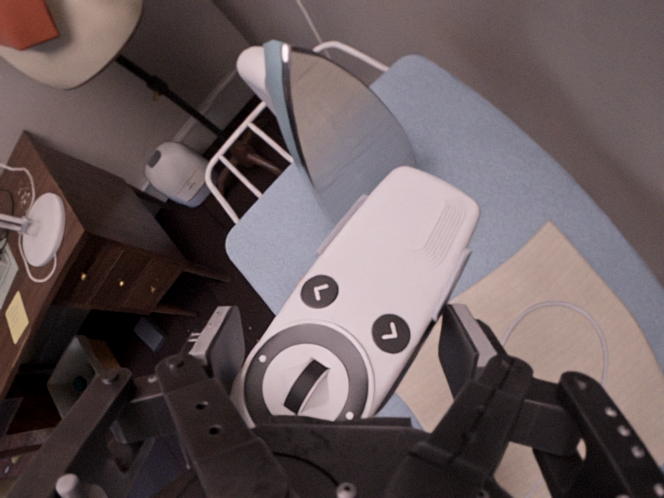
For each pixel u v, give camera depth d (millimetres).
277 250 472
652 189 242
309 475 69
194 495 69
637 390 289
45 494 73
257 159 1197
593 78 206
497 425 63
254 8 717
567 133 304
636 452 57
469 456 59
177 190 1346
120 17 517
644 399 286
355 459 70
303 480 68
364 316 120
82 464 84
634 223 306
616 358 297
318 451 73
